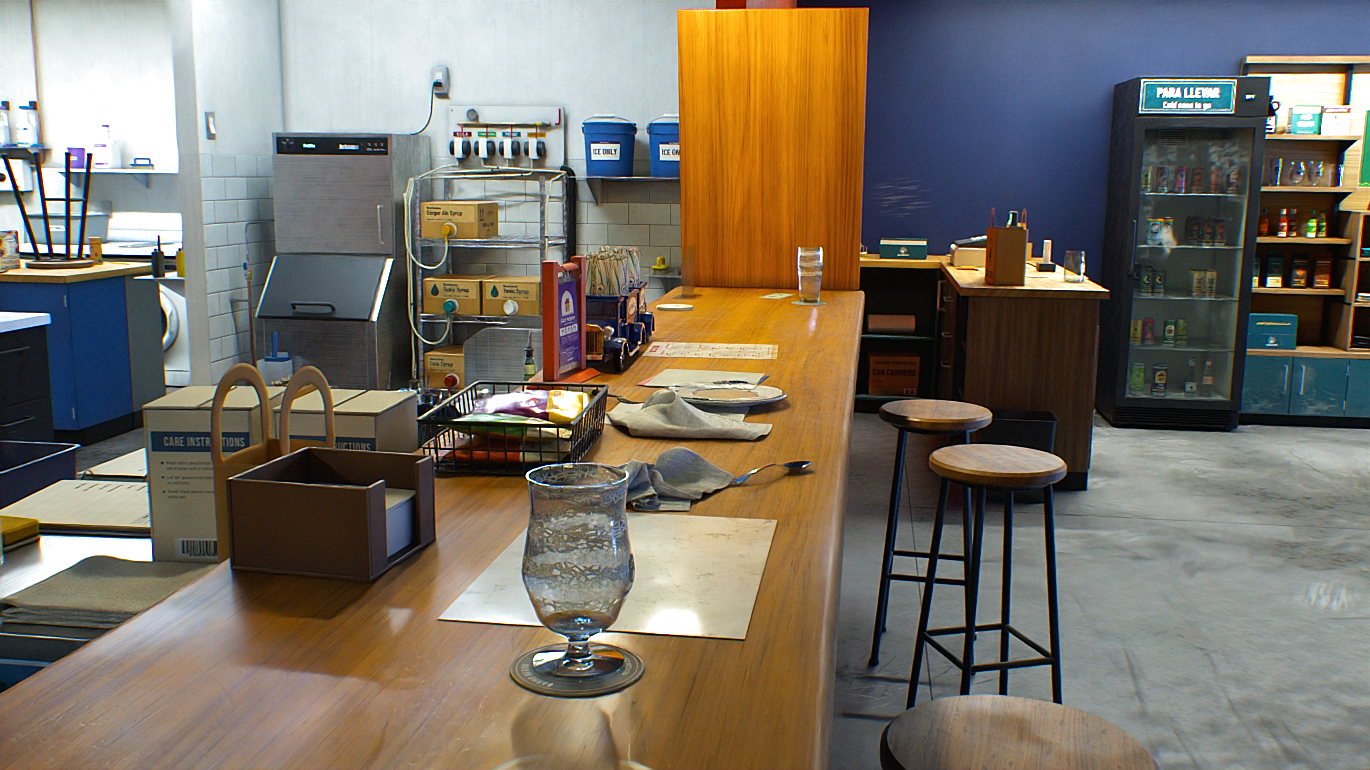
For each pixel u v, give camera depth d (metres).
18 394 4.333
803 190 3.981
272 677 0.930
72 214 8.531
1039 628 4.028
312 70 5.962
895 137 7.840
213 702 0.885
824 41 3.817
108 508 1.919
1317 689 3.572
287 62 5.973
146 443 1.669
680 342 2.782
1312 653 3.843
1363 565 4.725
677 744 0.829
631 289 2.635
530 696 0.902
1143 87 6.902
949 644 3.882
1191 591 4.406
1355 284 7.225
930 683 3.582
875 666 3.702
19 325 4.295
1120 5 7.518
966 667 2.988
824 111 3.888
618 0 5.694
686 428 1.771
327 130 6.000
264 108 5.819
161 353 7.127
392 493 1.250
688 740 0.835
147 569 1.609
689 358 2.545
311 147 5.503
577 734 0.842
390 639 1.008
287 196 5.541
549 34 5.766
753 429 1.839
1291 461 6.451
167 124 8.540
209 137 5.338
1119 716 3.378
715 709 0.883
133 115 8.565
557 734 0.841
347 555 1.144
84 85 8.582
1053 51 7.617
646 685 0.923
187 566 1.622
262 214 5.837
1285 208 7.558
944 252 7.914
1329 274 7.391
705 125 3.957
